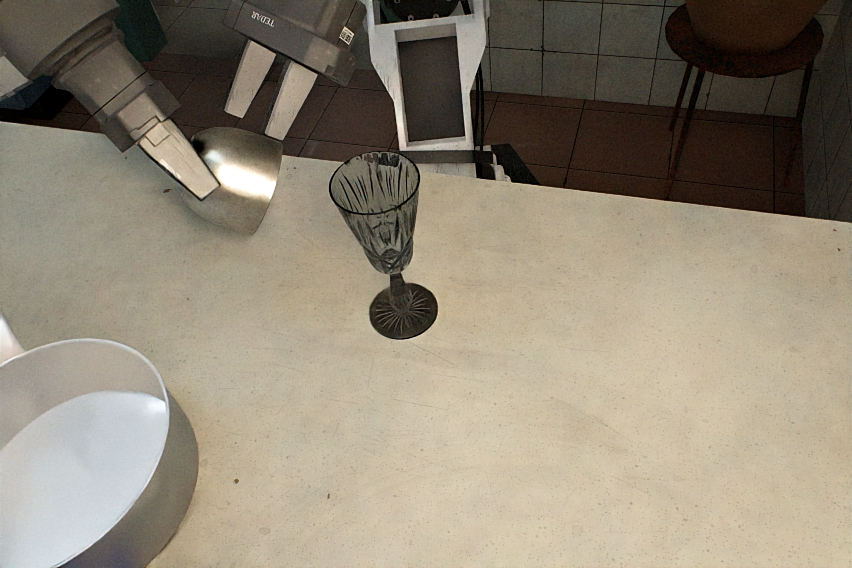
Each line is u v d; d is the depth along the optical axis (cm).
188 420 61.6
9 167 89.2
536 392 61.3
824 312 63.2
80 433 63.0
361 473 58.3
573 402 60.3
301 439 60.8
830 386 58.7
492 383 62.3
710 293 65.8
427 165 98.9
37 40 48.5
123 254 77.3
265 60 58.5
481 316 67.0
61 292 74.7
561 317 65.9
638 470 55.9
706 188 176.7
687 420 58.1
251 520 56.8
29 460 61.8
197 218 79.6
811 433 56.3
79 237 79.8
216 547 55.7
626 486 55.2
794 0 126.6
